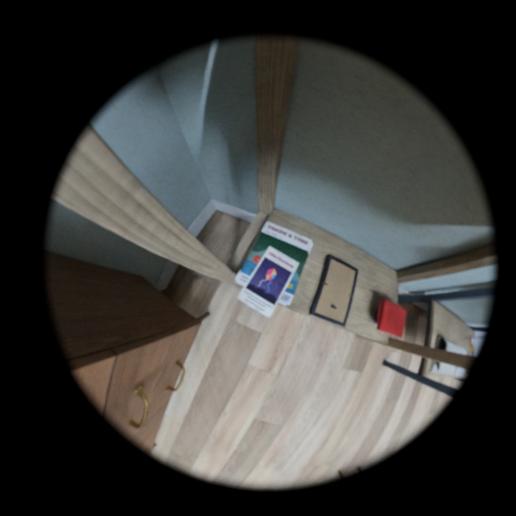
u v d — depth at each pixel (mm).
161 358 199
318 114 172
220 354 523
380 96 90
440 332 330
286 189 430
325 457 298
